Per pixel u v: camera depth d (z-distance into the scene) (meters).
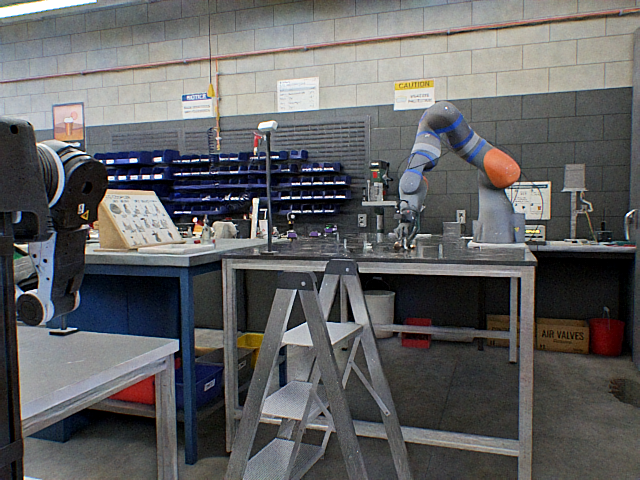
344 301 4.101
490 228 2.652
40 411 1.103
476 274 1.999
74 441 2.568
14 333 0.720
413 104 4.700
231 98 5.276
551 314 4.398
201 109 5.389
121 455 2.417
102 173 0.841
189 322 2.277
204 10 5.311
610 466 2.269
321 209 5.019
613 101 4.197
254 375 1.685
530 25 4.356
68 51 5.886
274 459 1.910
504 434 2.595
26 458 2.398
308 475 2.220
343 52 4.878
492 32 4.453
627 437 2.547
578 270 4.311
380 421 2.767
